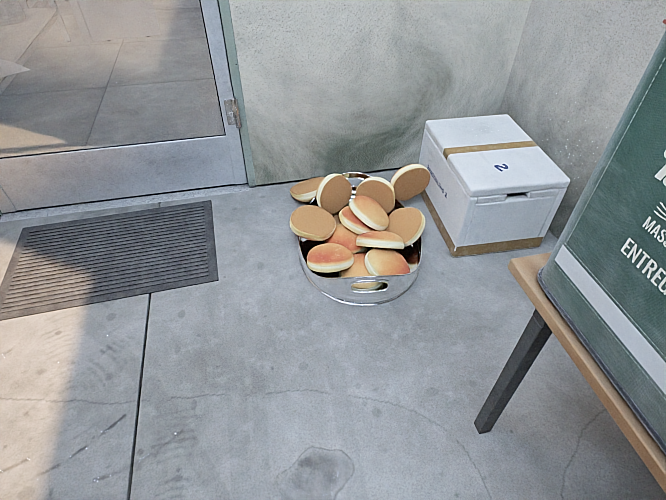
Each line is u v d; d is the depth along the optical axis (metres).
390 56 1.398
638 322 0.495
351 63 1.385
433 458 0.924
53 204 1.502
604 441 0.953
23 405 1.000
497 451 0.936
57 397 1.015
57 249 1.364
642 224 0.471
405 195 1.485
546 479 0.896
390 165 1.703
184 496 0.867
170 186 1.557
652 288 0.470
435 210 1.451
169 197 1.562
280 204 1.544
